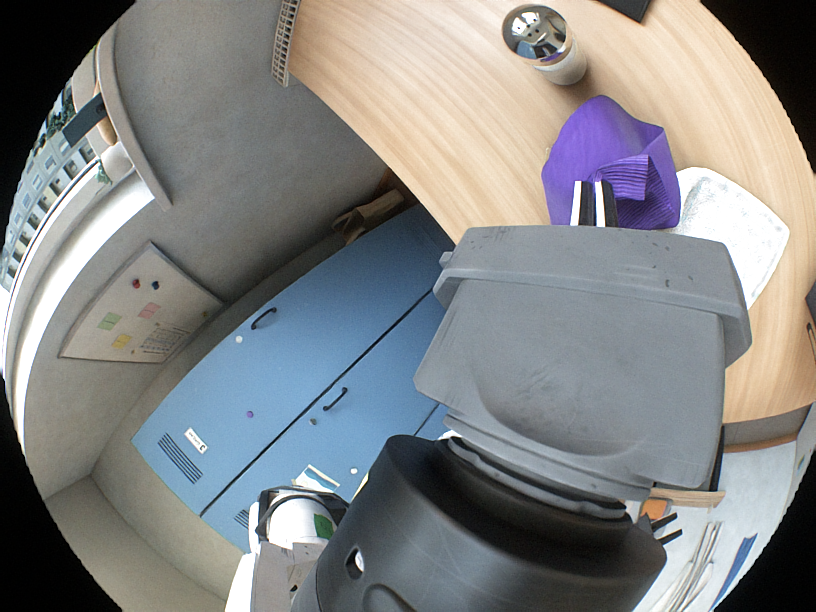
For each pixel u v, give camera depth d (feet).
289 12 0.433
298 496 0.615
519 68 0.343
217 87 0.687
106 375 1.207
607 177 0.264
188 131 0.786
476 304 0.217
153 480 1.884
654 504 1.965
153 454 1.303
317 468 2.269
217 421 1.867
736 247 0.200
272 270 3.882
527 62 0.208
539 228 0.215
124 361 1.477
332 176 2.800
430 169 0.744
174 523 1.769
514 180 0.584
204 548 1.895
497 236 0.242
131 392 1.920
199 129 0.849
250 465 1.956
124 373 1.590
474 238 0.260
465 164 0.648
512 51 0.196
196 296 2.313
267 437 2.104
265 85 0.952
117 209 0.720
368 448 2.608
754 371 0.214
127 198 0.772
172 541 1.516
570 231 0.192
